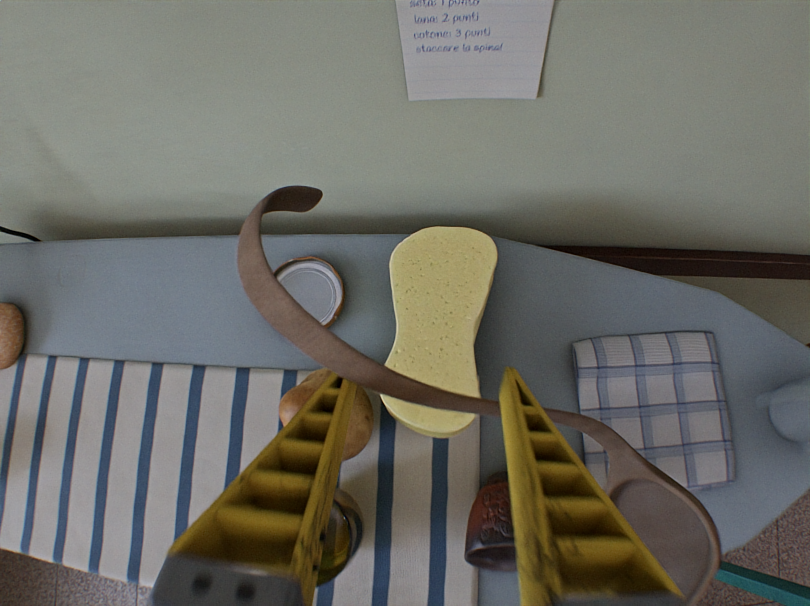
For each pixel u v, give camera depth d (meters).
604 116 0.365
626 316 0.456
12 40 0.278
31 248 0.531
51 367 0.474
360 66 0.329
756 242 0.554
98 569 0.399
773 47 0.271
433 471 0.420
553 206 0.509
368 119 0.386
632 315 0.456
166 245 0.515
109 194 0.504
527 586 0.116
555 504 0.122
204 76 0.336
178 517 0.417
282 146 0.424
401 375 0.159
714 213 0.496
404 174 0.464
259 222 0.146
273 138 0.412
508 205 0.513
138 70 0.324
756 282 0.683
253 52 0.315
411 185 0.483
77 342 0.484
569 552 0.109
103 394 0.461
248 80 0.342
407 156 0.435
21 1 0.248
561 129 0.386
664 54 0.296
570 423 0.237
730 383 0.427
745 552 1.103
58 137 0.396
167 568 0.094
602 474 0.405
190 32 0.293
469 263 0.423
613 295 0.464
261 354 0.466
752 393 0.421
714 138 0.375
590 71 0.320
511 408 0.163
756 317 0.446
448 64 0.322
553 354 0.449
